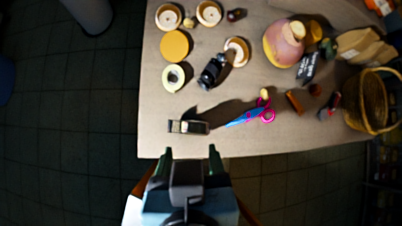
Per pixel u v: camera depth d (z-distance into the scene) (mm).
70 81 1054
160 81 368
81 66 1074
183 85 373
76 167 1003
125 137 1069
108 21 1081
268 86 398
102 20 1013
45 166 965
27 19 1038
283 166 1178
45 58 1039
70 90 1048
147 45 373
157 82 367
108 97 1080
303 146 396
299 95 408
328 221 1188
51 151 985
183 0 395
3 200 849
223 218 116
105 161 1037
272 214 1132
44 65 1033
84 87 1064
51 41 1057
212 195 133
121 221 1007
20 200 889
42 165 961
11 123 942
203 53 386
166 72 352
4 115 933
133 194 358
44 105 1008
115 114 1075
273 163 1170
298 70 414
